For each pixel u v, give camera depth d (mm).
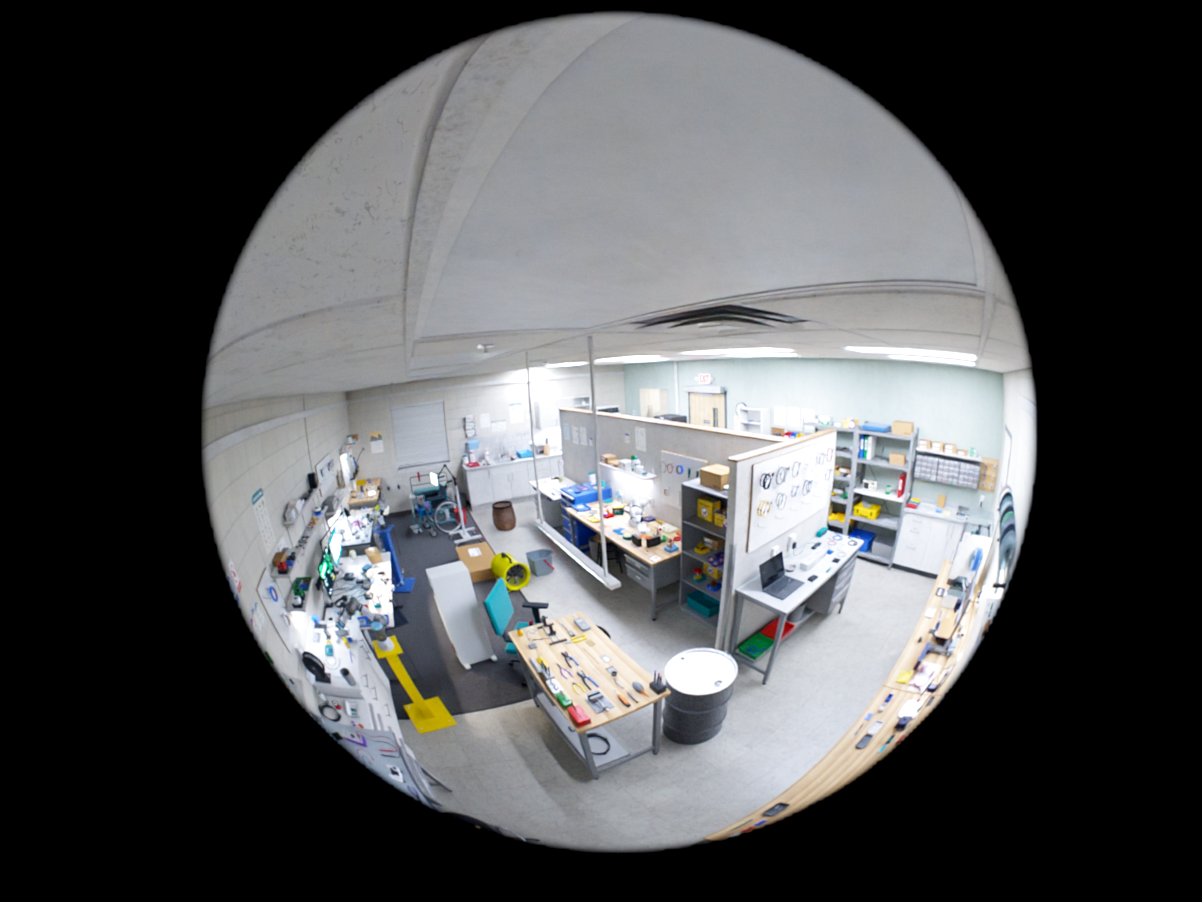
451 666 2756
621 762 1654
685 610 3742
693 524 3476
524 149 165
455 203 215
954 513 2865
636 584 4464
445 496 6021
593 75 97
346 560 3226
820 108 93
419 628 3281
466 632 2812
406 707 1979
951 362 2467
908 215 182
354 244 210
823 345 2007
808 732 1666
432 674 2569
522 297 629
